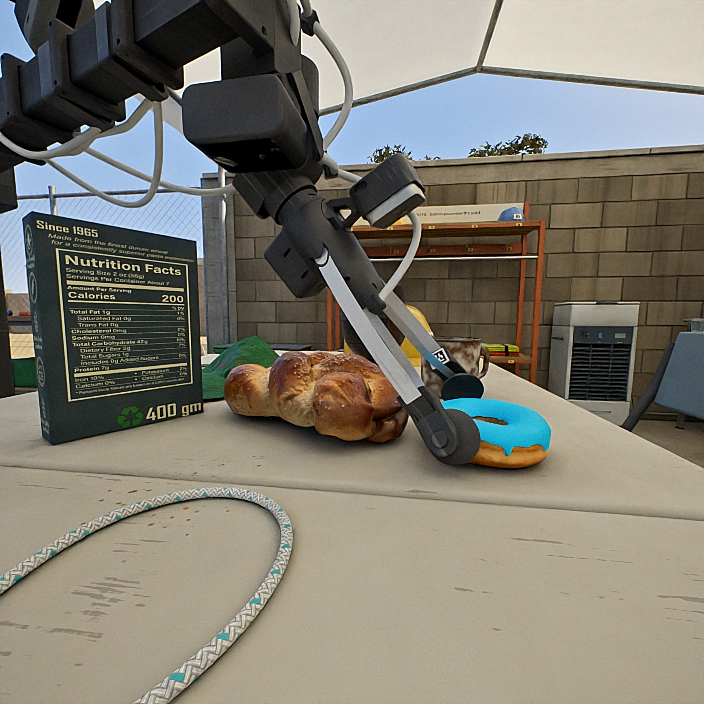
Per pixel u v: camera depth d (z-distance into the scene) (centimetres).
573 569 15.4
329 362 34.5
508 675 10.8
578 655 11.5
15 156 37.4
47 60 28.1
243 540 17.3
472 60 272.9
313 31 27.3
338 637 12.1
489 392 52.1
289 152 25.4
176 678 10.1
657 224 283.9
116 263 32.3
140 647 11.7
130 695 10.2
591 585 14.5
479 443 24.0
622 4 208.4
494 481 23.7
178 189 37.1
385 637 12.1
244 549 16.6
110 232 31.8
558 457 27.8
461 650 11.6
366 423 27.8
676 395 74.0
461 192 302.4
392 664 11.1
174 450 28.8
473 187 300.6
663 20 214.3
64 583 14.4
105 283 31.8
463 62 273.5
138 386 34.6
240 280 339.9
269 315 338.8
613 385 265.1
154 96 28.0
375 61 254.3
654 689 10.5
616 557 16.2
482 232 283.6
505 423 29.1
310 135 27.6
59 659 11.3
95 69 26.0
